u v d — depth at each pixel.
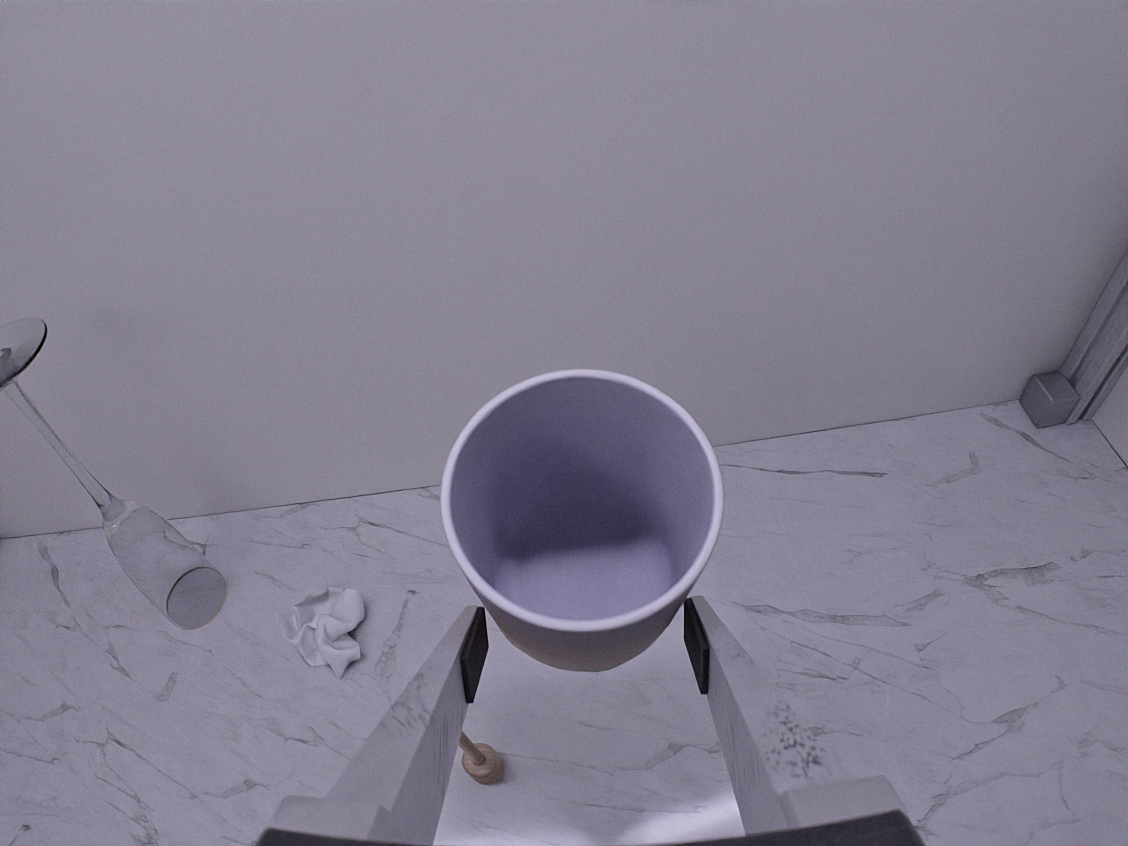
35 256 0.286
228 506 0.475
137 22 0.216
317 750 0.354
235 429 0.415
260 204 0.299
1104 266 0.403
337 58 0.252
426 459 0.466
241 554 0.454
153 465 0.428
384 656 0.397
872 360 0.452
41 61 0.219
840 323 0.420
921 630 0.384
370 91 0.267
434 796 0.120
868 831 0.067
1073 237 0.379
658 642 0.396
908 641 0.380
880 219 0.358
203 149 0.269
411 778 0.107
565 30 0.259
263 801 0.329
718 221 0.349
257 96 0.256
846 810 0.081
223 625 0.413
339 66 0.255
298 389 0.398
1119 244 0.387
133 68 0.230
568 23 0.257
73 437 0.392
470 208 0.324
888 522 0.443
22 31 0.210
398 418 0.431
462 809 0.330
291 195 0.299
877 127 0.310
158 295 0.325
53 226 0.276
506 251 0.347
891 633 0.385
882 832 0.066
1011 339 0.454
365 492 0.485
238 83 0.249
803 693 0.365
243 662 0.394
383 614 0.418
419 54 0.258
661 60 0.275
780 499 0.464
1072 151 0.324
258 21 0.230
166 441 0.412
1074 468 0.460
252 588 0.434
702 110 0.297
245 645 0.403
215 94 0.250
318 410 0.414
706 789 0.331
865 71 0.284
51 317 0.317
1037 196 0.350
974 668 0.360
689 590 0.154
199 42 0.230
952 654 0.369
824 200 0.345
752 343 0.424
